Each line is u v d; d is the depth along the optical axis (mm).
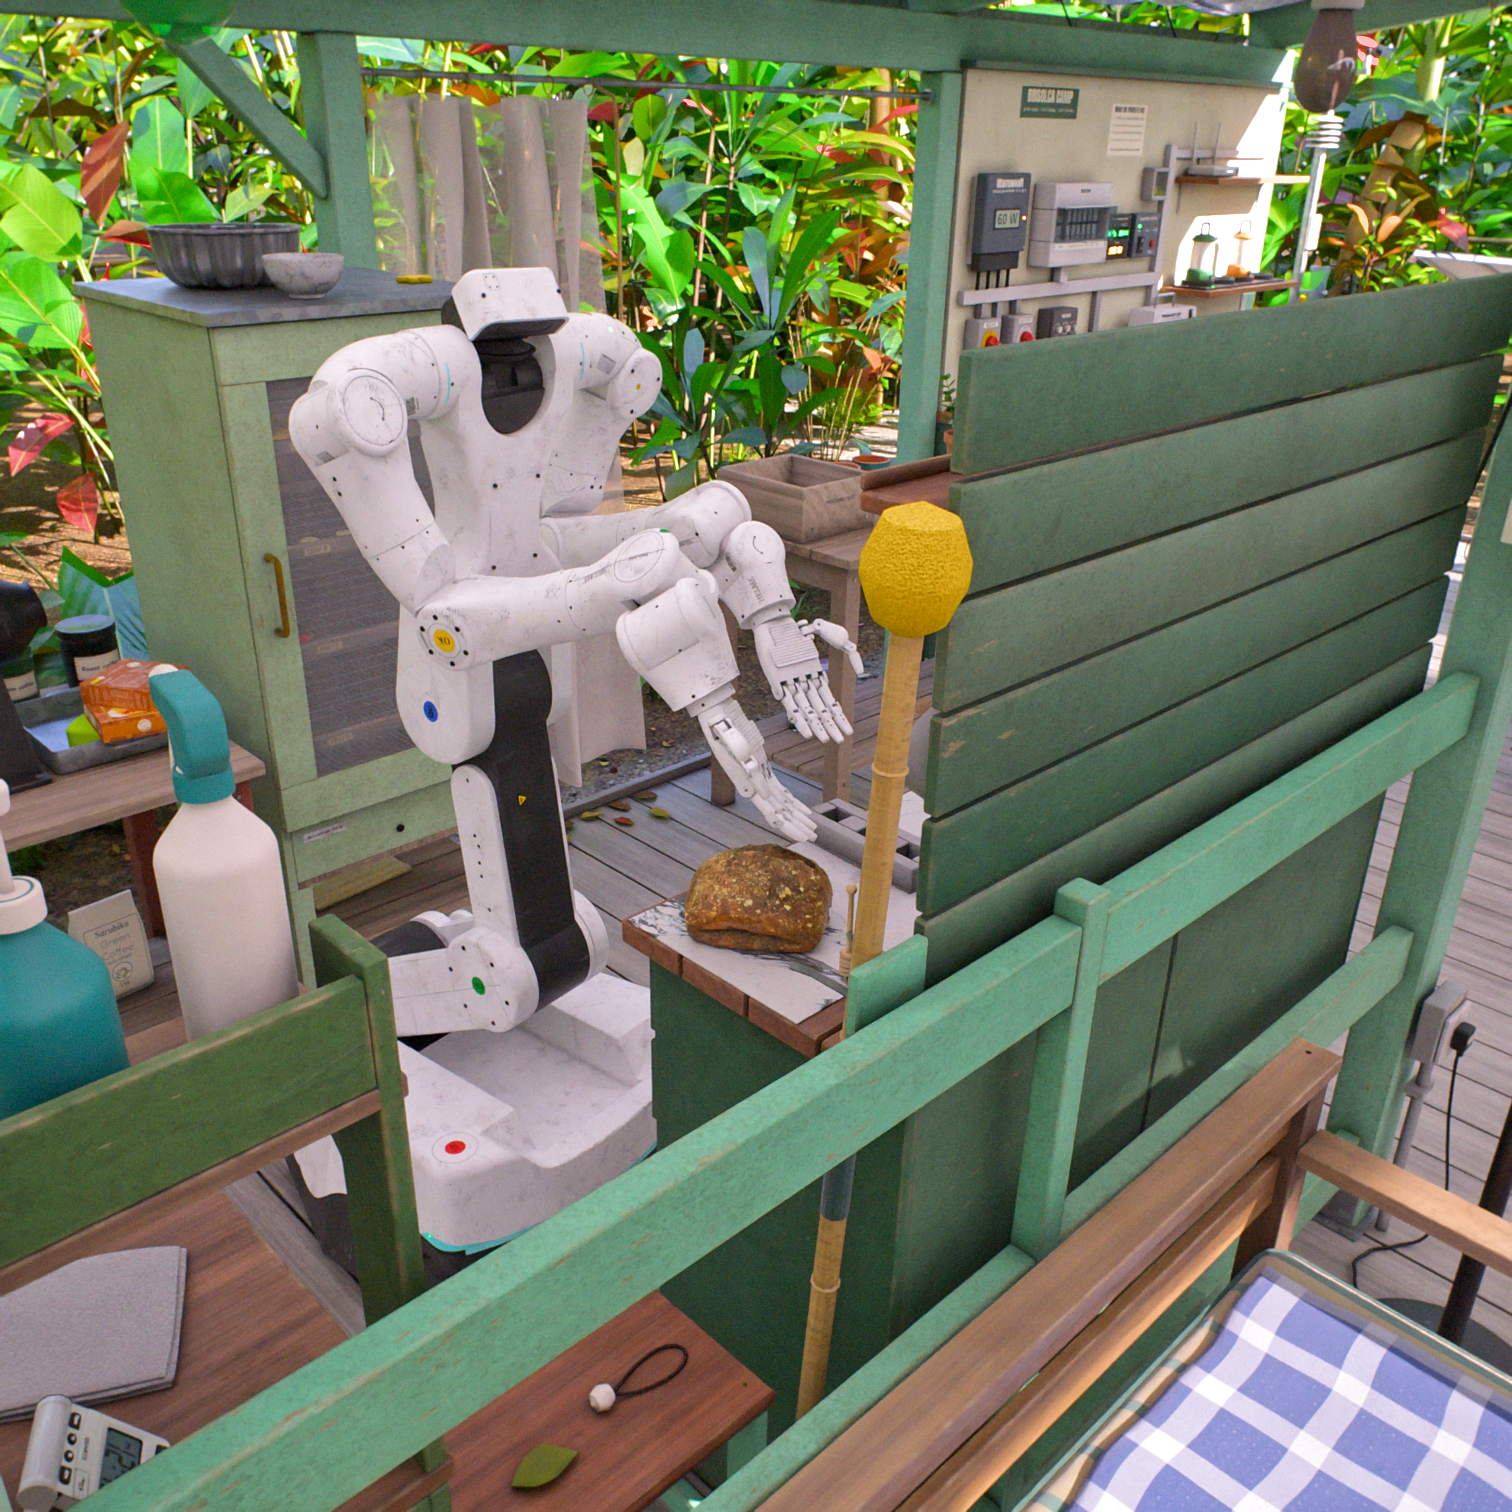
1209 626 1430
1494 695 1943
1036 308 4460
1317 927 2048
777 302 5761
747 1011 1475
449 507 1759
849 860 1722
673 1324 1545
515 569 1805
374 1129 876
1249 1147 1561
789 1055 1470
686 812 3763
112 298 2321
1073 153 4335
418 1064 2124
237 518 2248
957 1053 1216
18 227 4522
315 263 2215
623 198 5873
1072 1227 1540
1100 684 1308
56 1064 739
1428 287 1543
